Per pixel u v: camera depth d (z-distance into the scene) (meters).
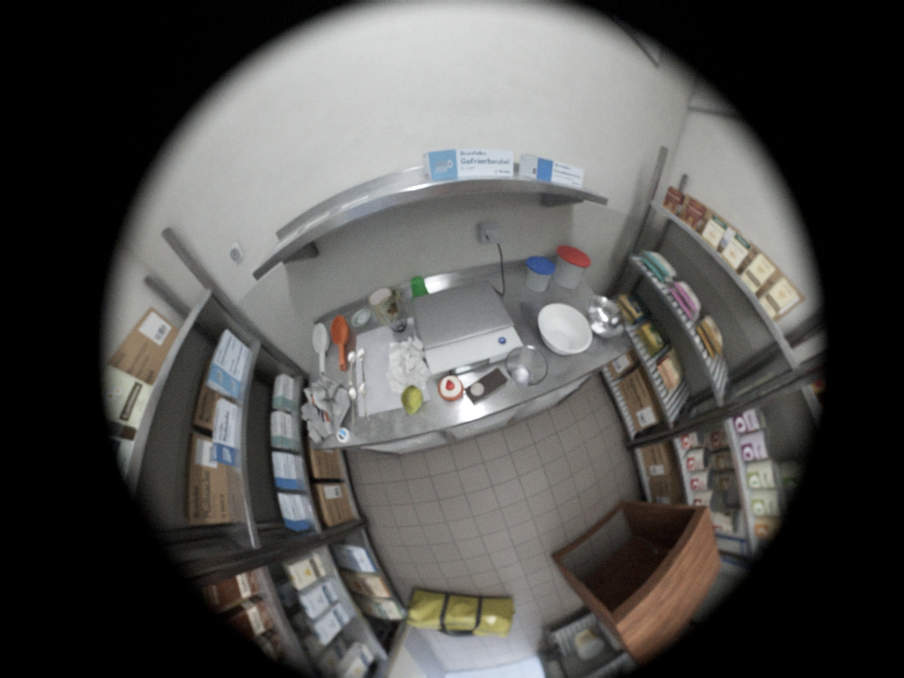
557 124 0.265
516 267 0.899
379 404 0.581
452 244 0.723
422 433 0.541
